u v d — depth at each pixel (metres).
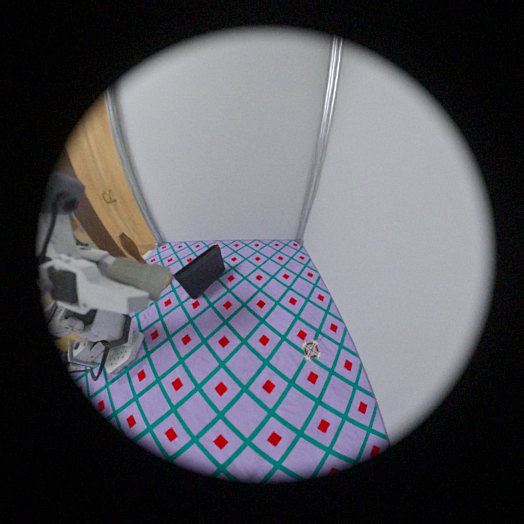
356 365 0.136
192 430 0.062
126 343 0.102
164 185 0.256
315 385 0.121
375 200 0.136
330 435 0.063
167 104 0.127
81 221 0.712
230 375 0.130
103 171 0.402
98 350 0.072
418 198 0.076
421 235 0.079
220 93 0.138
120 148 0.144
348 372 0.130
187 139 0.194
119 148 0.143
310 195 0.313
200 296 0.233
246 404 0.101
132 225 0.743
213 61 0.085
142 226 0.774
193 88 0.119
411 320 0.083
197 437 0.057
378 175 0.121
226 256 0.345
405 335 0.085
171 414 0.071
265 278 0.289
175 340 0.156
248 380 0.128
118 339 0.090
